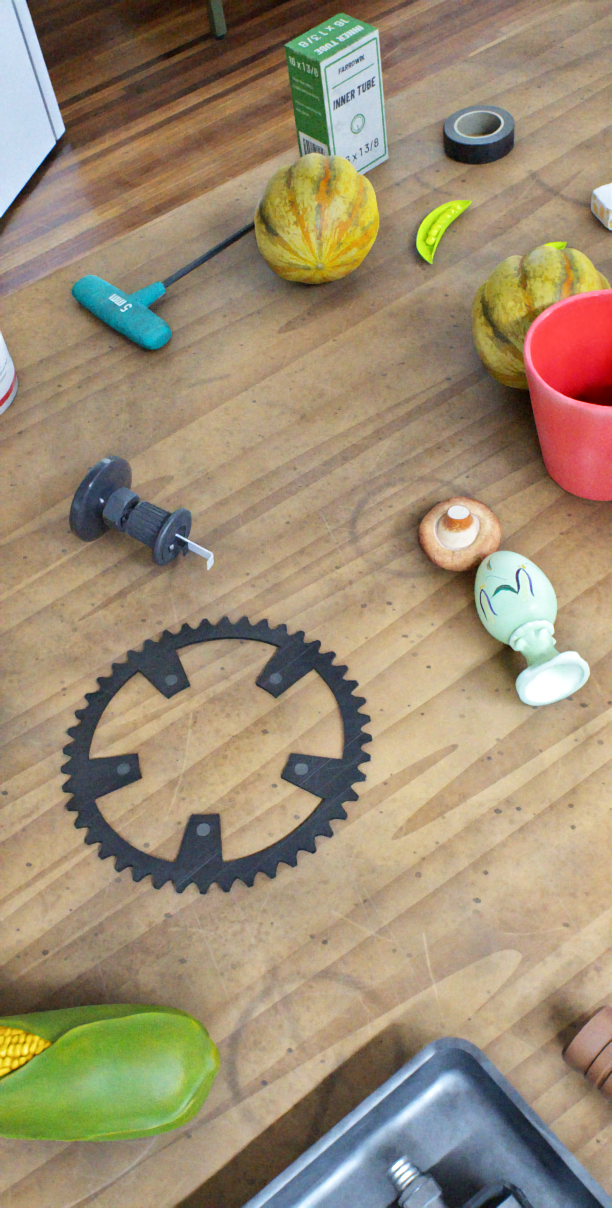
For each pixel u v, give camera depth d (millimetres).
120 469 785
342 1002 598
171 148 2691
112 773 695
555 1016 580
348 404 860
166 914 640
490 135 1007
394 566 763
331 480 817
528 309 779
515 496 785
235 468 836
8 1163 573
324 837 655
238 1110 573
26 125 2620
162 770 695
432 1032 583
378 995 598
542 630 676
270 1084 579
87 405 898
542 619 681
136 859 659
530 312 779
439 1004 591
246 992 608
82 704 731
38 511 837
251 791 678
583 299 753
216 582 776
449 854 639
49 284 997
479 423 830
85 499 765
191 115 2765
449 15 2881
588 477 750
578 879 620
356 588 757
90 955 632
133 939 634
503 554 706
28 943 641
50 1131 545
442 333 892
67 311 971
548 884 621
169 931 634
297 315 928
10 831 684
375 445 831
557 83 1076
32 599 788
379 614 742
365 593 753
